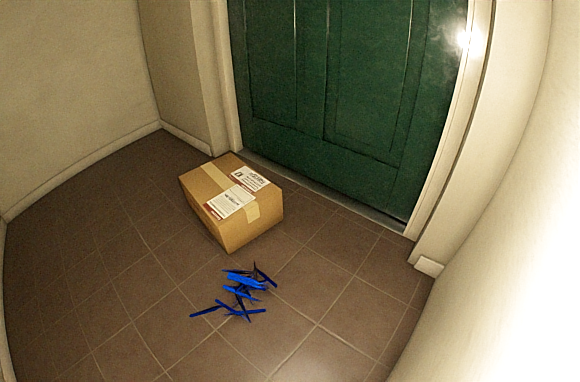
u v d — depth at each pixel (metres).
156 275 0.681
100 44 0.996
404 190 0.774
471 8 0.333
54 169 1.030
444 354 0.254
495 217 0.358
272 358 0.495
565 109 0.155
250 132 1.192
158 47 1.105
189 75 1.023
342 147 0.870
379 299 0.618
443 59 0.487
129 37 1.128
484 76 0.343
